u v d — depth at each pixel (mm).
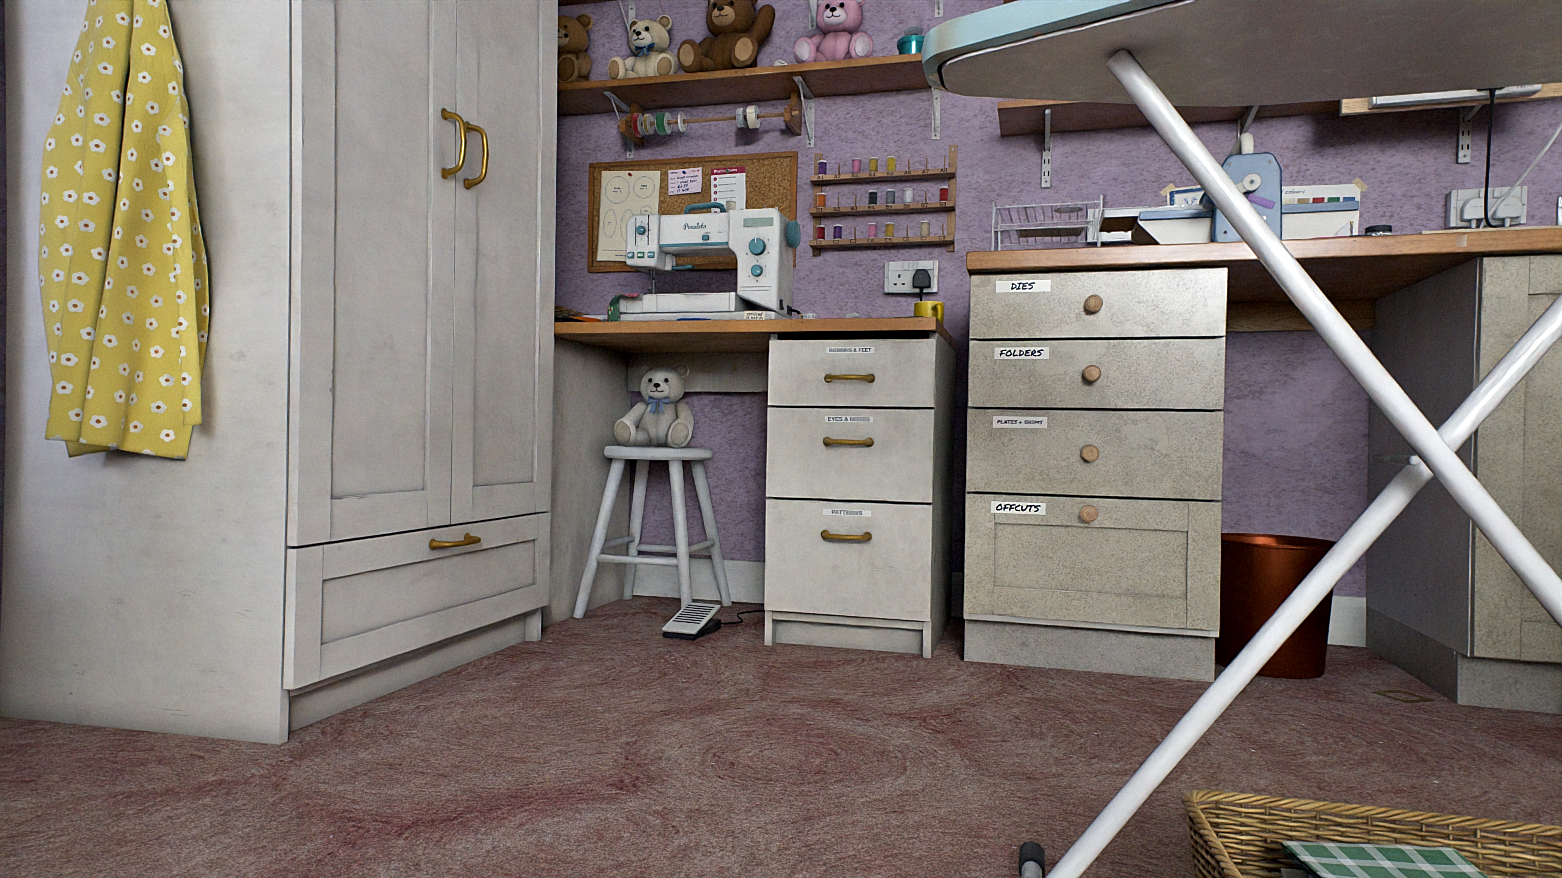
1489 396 851
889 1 2669
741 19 2650
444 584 1840
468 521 1898
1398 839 957
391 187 1672
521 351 2091
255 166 1482
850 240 2638
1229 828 986
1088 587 1976
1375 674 2077
